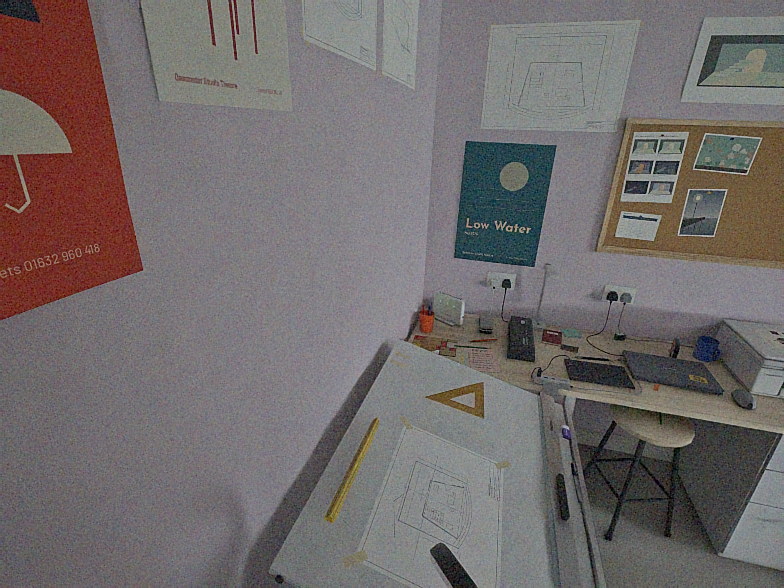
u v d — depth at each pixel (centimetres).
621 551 176.5
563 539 95.3
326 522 83.4
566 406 144.8
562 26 169.4
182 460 55.4
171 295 49.7
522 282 213.7
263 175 65.1
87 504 42.3
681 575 167.6
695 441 202.7
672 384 164.5
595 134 180.6
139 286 45.0
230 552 70.2
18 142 31.9
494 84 183.7
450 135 196.8
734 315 192.3
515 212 201.3
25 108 32.0
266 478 79.3
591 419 232.0
